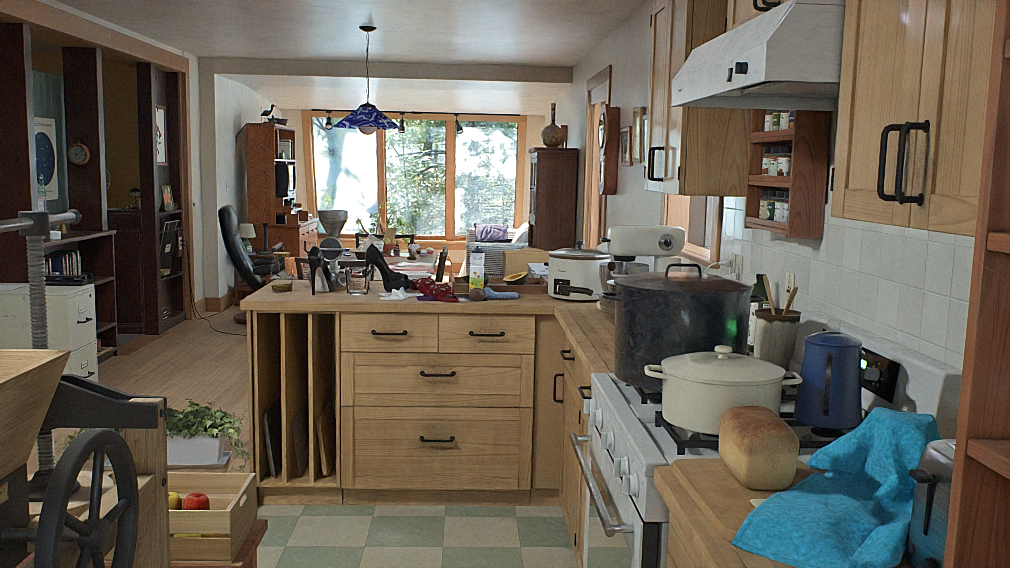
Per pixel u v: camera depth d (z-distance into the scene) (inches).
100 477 55.90
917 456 59.72
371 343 145.73
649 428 79.50
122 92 325.92
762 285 110.34
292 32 261.48
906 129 52.03
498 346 146.83
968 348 42.01
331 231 167.28
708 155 112.95
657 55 128.52
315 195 471.58
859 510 55.95
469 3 208.29
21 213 66.58
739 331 85.30
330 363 166.41
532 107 427.97
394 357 146.25
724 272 135.32
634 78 212.10
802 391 75.39
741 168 113.38
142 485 66.87
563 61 318.56
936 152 51.44
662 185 122.72
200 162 334.08
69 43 238.00
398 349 146.09
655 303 83.94
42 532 49.14
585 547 99.20
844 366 73.33
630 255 138.44
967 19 48.55
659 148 122.16
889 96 57.51
